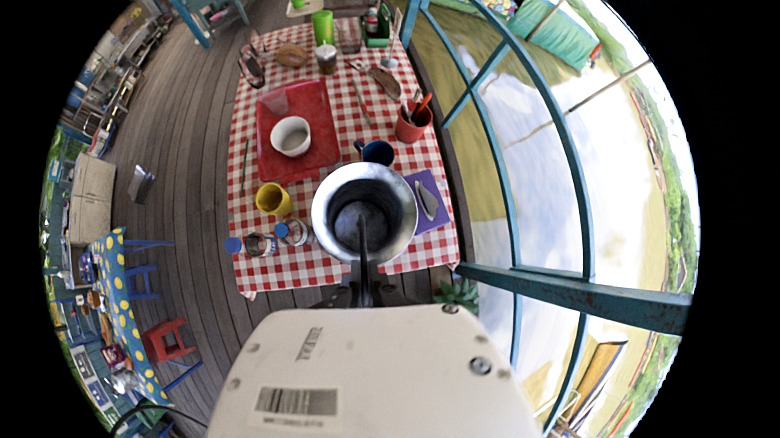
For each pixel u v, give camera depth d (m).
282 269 0.565
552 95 0.417
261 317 1.253
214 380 1.173
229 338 1.220
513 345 0.808
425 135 0.612
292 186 0.579
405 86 0.619
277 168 0.574
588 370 1.861
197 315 1.209
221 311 1.230
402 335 0.066
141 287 1.155
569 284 0.441
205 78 1.308
